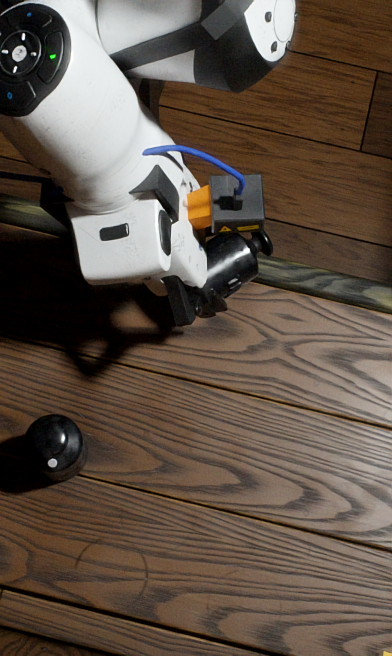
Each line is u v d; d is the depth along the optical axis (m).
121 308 1.039
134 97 0.729
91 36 0.694
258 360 1.029
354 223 1.554
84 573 0.969
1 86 0.670
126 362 1.025
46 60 0.660
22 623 0.956
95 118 0.689
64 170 0.720
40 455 0.932
